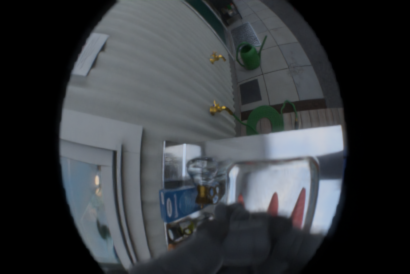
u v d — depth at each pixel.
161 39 0.357
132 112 0.296
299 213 0.099
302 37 0.356
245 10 1.013
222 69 0.907
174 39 0.426
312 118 0.492
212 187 0.273
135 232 0.225
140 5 0.195
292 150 0.144
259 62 0.914
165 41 0.378
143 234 0.248
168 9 0.368
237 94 1.147
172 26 0.414
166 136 0.401
